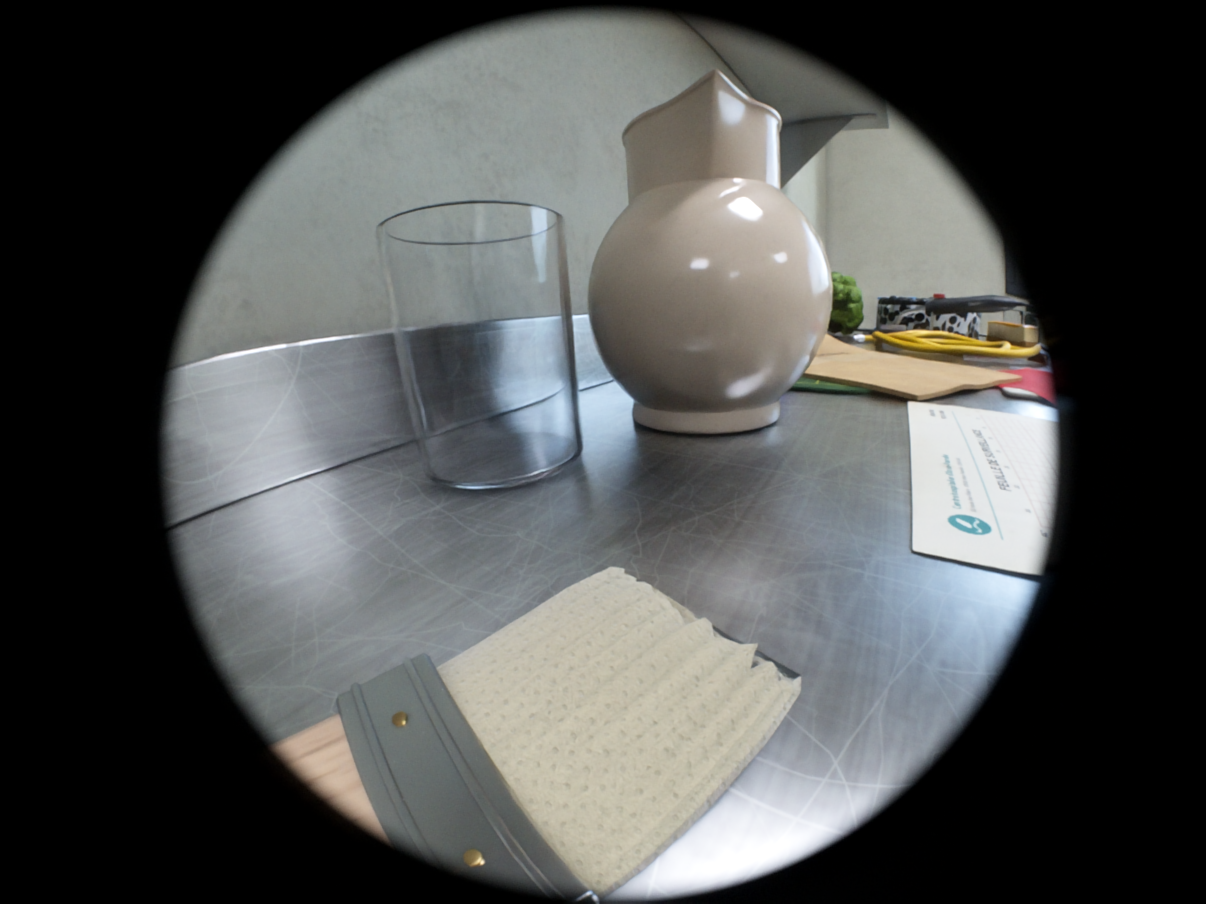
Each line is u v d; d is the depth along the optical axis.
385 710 0.055
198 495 0.151
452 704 0.057
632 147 0.192
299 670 0.076
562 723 0.053
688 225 0.167
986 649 0.067
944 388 0.271
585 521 0.134
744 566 0.105
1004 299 0.550
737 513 0.132
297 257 0.188
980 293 1.426
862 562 0.101
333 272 0.206
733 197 0.168
